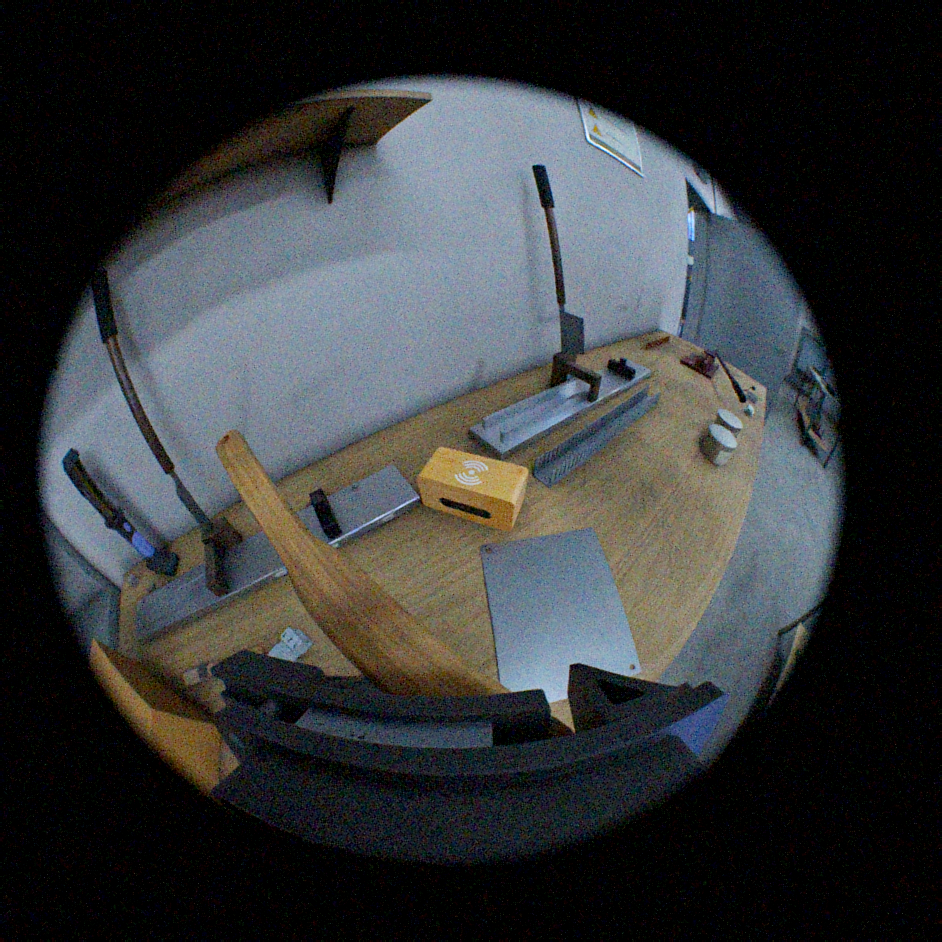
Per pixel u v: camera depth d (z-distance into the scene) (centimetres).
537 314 69.4
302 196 27.3
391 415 65.1
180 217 16.8
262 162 18.3
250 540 43.6
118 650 41.7
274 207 26.2
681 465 47.4
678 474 45.9
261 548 42.2
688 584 30.7
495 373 74.5
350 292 43.8
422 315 54.2
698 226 104.9
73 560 23.2
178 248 20.6
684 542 35.7
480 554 40.8
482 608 34.9
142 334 24.8
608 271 72.2
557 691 25.3
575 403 60.9
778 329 91.1
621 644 27.6
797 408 202.0
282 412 50.3
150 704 11.8
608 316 86.0
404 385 62.3
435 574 39.3
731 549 31.9
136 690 12.1
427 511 47.4
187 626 32.4
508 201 44.0
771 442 161.3
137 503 37.5
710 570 30.9
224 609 35.7
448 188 37.3
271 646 31.8
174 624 31.0
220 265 27.7
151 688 16.5
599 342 91.8
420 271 47.7
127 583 37.2
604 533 40.1
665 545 36.3
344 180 28.5
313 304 41.7
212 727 18.8
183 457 41.4
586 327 83.1
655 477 46.3
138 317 22.6
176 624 31.3
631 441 54.1
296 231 31.4
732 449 41.2
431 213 40.1
